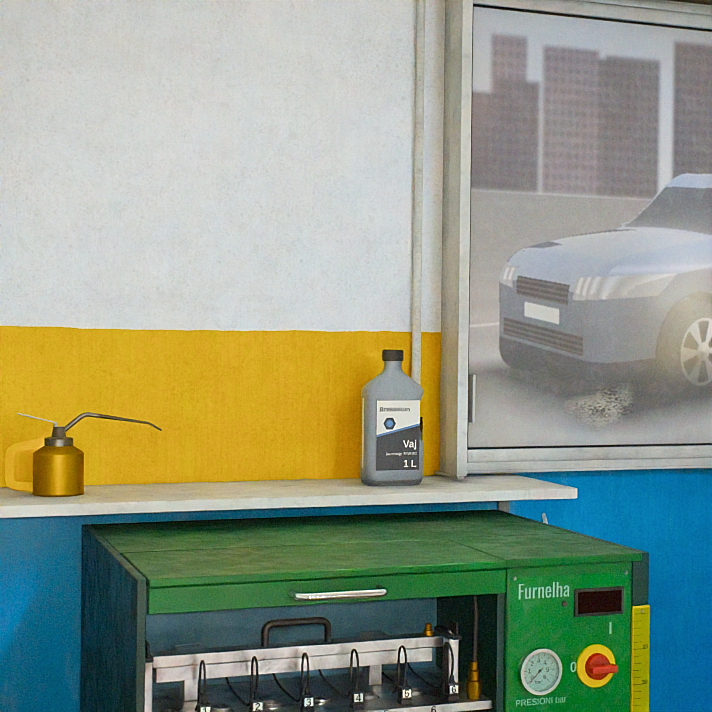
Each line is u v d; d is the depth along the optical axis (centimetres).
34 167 214.7
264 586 164.3
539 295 244.9
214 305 225.4
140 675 159.4
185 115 223.3
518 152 243.1
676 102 254.7
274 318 229.1
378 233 235.6
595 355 249.2
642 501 255.2
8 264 213.5
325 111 231.9
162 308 222.3
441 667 194.1
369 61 234.7
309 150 231.0
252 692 170.3
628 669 183.0
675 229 255.0
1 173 213.0
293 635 188.1
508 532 202.5
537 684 177.9
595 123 248.6
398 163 236.8
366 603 191.9
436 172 239.4
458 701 176.7
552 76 245.3
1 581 213.7
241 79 226.6
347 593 164.3
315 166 231.4
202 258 224.6
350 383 234.1
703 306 257.4
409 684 185.2
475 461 239.8
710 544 260.7
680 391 255.8
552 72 245.3
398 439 221.4
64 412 216.9
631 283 251.7
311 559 175.0
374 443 220.3
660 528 256.7
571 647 179.9
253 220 227.6
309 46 230.8
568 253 246.9
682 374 255.9
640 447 251.9
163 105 222.0
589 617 180.8
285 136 229.4
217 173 225.3
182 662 168.4
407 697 174.6
